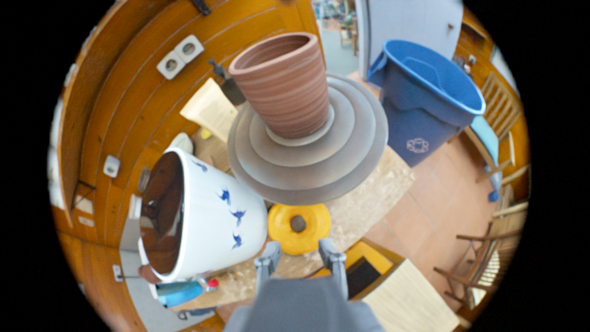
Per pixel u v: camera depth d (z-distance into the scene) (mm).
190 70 276
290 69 73
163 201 104
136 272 417
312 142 145
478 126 326
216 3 143
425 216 674
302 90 91
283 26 306
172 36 155
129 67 121
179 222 87
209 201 120
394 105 501
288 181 137
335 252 91
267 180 145
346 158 128
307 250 177
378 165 218
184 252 79
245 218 171
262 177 148
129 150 276
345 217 207
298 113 110
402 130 558
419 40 375
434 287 374
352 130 137
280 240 190
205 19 173
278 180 141
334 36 1998
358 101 147
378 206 195
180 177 105
